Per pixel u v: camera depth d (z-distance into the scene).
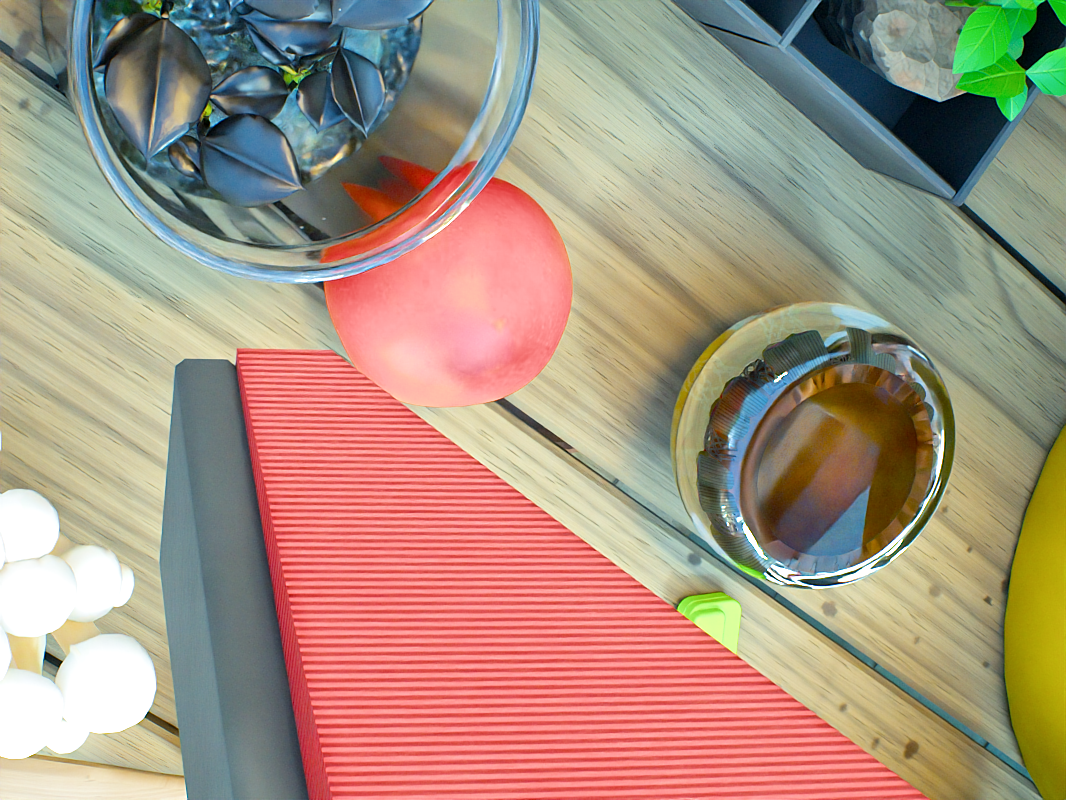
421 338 0.539
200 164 0.509
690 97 0.601
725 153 0.610
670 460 0.631
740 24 0.561
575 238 0.600
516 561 0.070
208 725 0.068
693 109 0.603
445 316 0.537
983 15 0.537
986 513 0.678
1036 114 0.646
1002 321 0.660
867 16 0.569
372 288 0.540
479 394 0.551
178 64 0.496
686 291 0.617
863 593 0.669
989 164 0.589
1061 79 0.552
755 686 0.066
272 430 0.074
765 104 0.610
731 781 0.062
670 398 0.625
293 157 0.507
